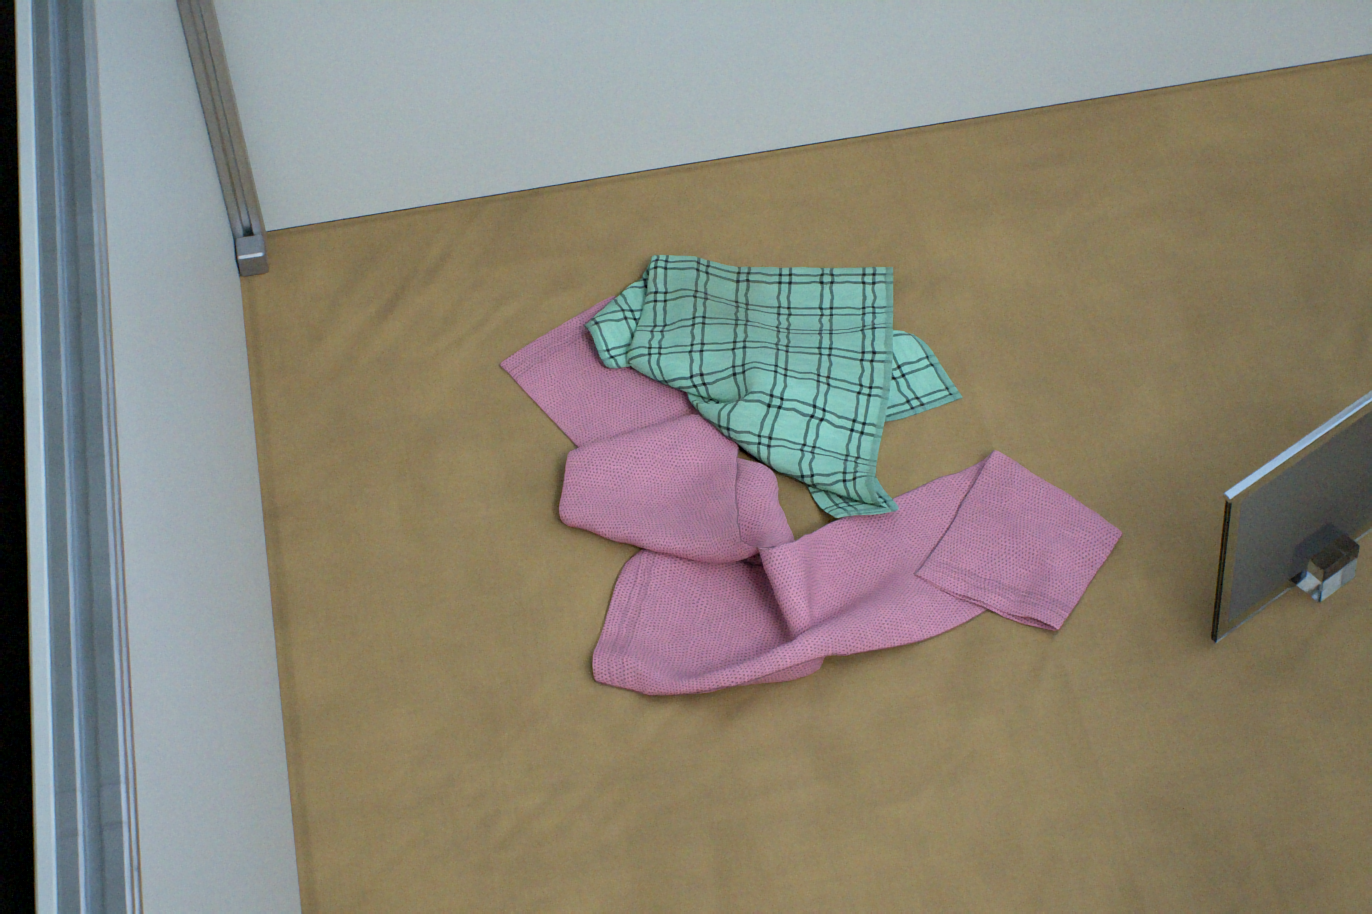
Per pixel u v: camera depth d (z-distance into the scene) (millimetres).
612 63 1872
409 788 1612
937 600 1672
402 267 1893
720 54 1882
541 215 1919
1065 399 1780
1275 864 1545
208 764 1234
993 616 1670
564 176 1933
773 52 1888
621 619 1681
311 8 1800
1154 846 1557
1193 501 1719
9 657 1216
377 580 1715
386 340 1849
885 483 1743
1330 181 1897
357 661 1674
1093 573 1683
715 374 1780
